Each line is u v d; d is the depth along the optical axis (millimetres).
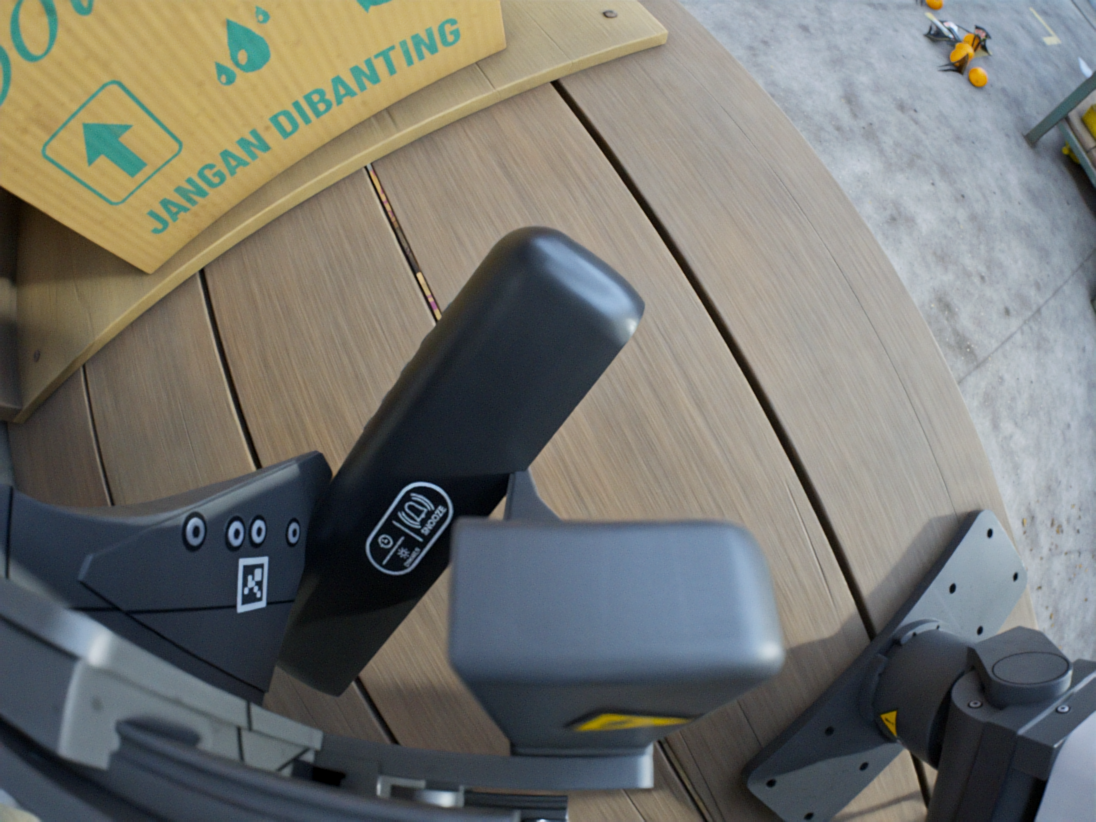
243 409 253
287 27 179
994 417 959
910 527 228
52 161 146
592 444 243
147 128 175
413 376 123
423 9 214
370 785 57
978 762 96
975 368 981
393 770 59
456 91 267
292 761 52
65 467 252
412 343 255
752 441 240
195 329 263
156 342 263
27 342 257
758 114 272
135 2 117
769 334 248
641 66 280
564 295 115
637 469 241
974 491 229
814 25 1167
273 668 110
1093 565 865
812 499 240
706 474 239
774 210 260
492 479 126
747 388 245
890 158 1080
